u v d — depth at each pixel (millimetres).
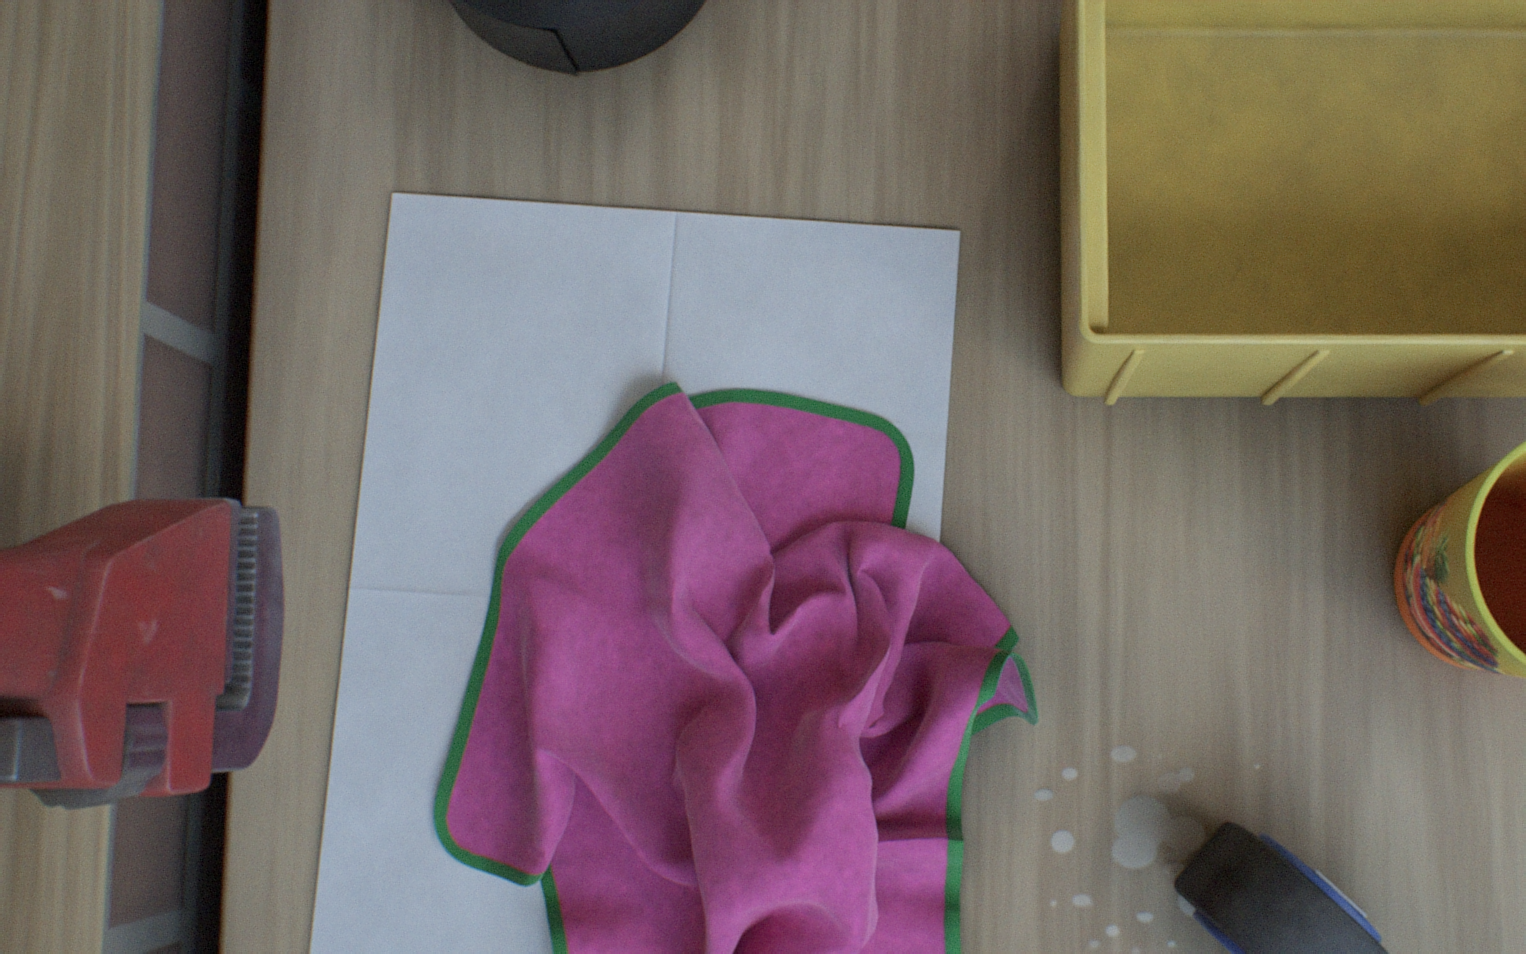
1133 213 719
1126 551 705
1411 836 692
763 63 730
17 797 531
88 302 575
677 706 693
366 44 731
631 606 699
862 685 664
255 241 778
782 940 664
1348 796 694
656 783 689
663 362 713
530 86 729
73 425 565
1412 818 693
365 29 732
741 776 666
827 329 715
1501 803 693
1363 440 712
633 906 684
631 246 719
